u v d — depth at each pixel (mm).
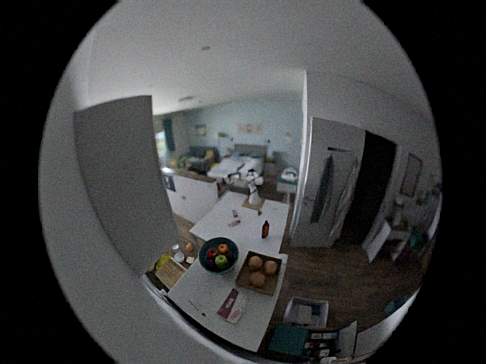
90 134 168
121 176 306
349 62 602
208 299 491
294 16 344
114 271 131
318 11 217
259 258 665
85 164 168
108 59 294
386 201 1133
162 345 63
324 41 496
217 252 696
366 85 808
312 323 828
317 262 1725
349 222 2344
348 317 697
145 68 780
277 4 273
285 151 4630
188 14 322
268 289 532
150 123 381
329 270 1518
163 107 3195
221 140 5740
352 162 1286
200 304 461
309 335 550
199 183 2179
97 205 219
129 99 269
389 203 1078
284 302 1271
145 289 302
